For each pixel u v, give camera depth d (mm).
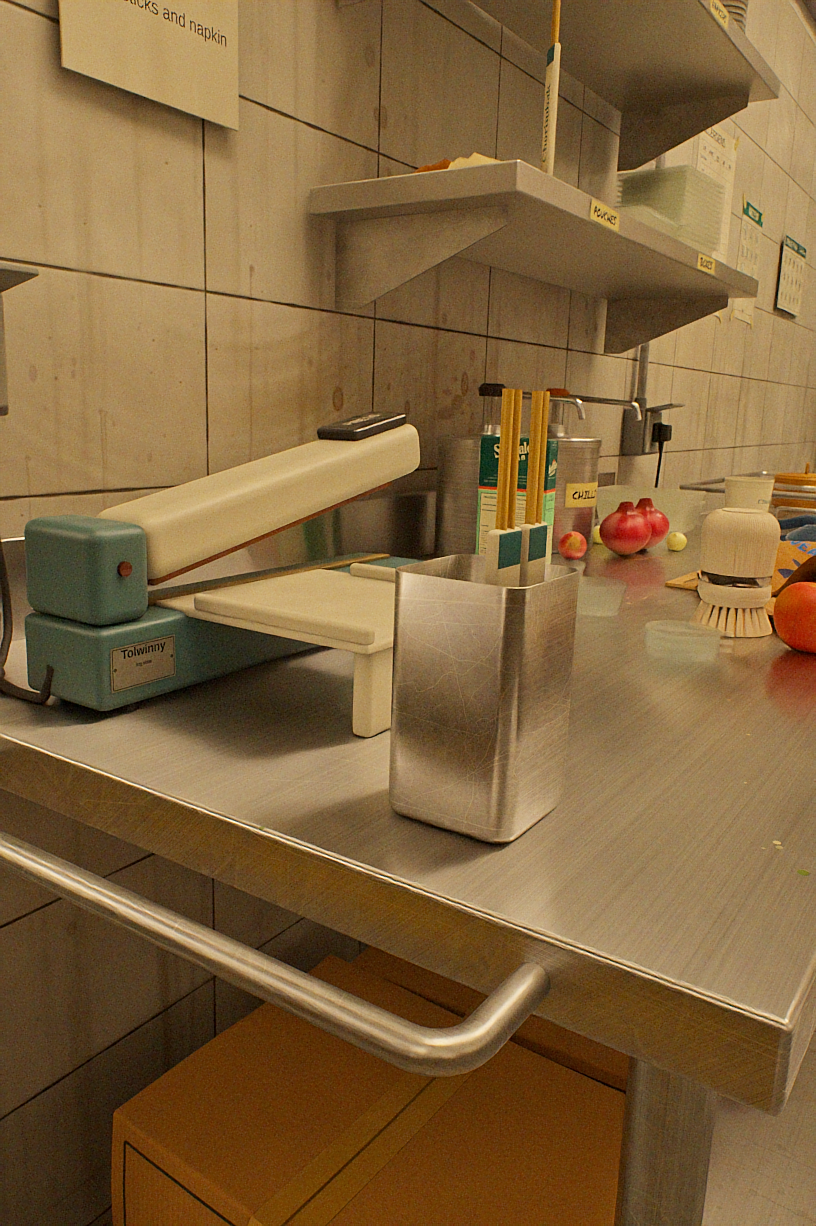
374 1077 834
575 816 490
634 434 1958
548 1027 953
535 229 1106
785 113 2657
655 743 603
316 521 1116
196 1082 818
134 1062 1040
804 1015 348
